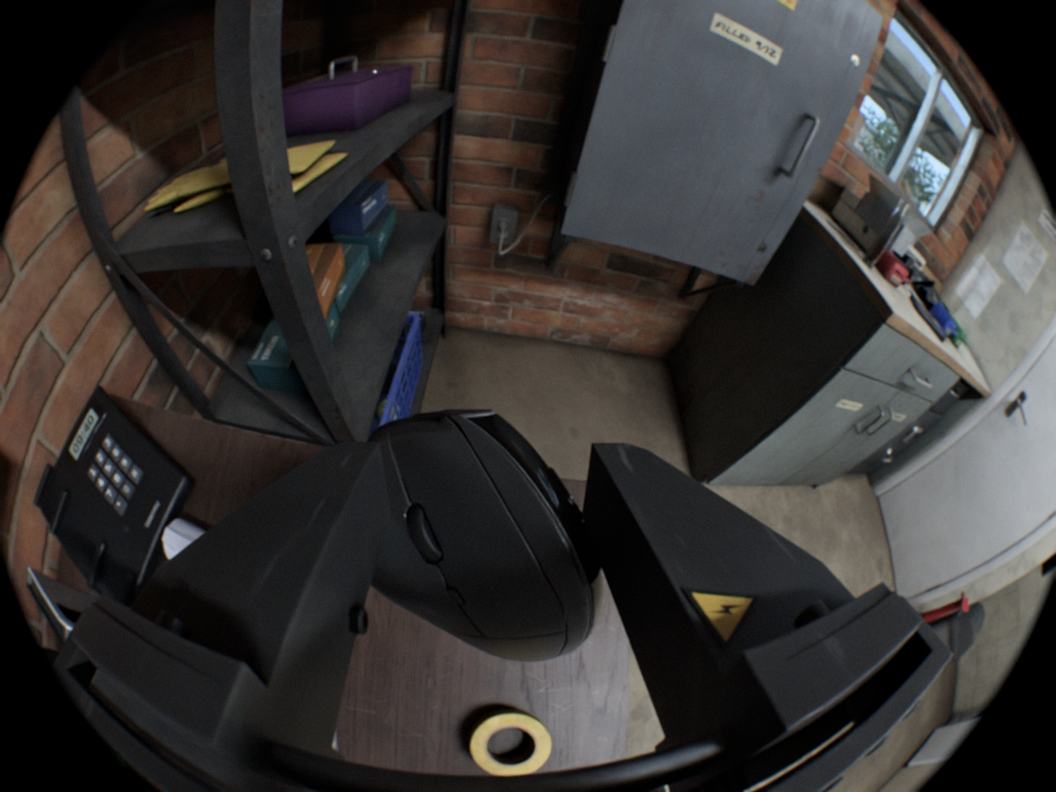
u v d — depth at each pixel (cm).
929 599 73.3
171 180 29.3
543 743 18.3
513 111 76.4
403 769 16.1
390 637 23.0
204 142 32.8
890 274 56.4
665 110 53.7
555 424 125.4
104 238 17.5
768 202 66.2
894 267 54.5
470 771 17.1
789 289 79.6
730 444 101.9
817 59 33.4
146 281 31.2
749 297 98.1
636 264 116.0
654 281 121.1
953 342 59.0
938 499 88.1
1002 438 53.1
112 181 16.9
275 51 12.6
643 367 148.6
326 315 58.1
